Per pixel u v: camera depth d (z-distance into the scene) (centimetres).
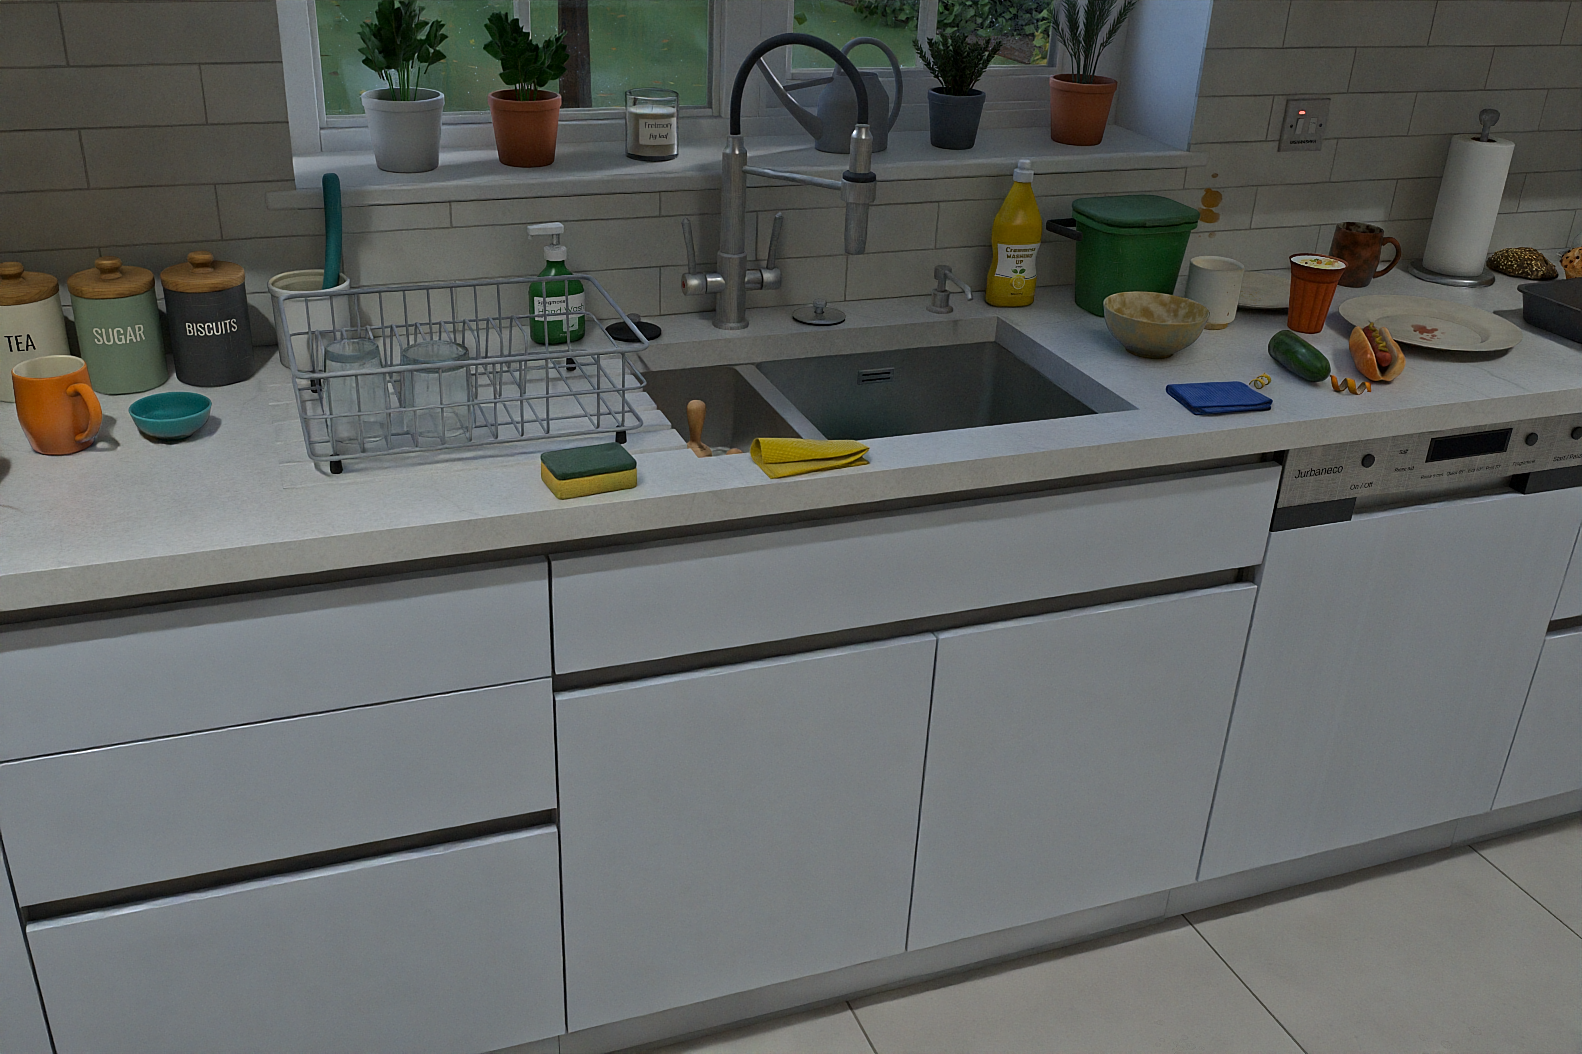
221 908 168.8
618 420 176.5
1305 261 223.3
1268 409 195.3
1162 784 216.9
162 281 182.2
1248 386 199.8
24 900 159.4
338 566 153.4
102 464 164.8
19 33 174.8
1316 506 203.2
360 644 160.5
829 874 200.8
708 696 180.3
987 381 230.8
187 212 190.3
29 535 148.8
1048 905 219.7
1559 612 232.9
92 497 157.2
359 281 202.0
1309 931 238.9
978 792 204.1
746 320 217.3
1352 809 235.7
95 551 146.4
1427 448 205.9
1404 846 254.7
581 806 180.7
